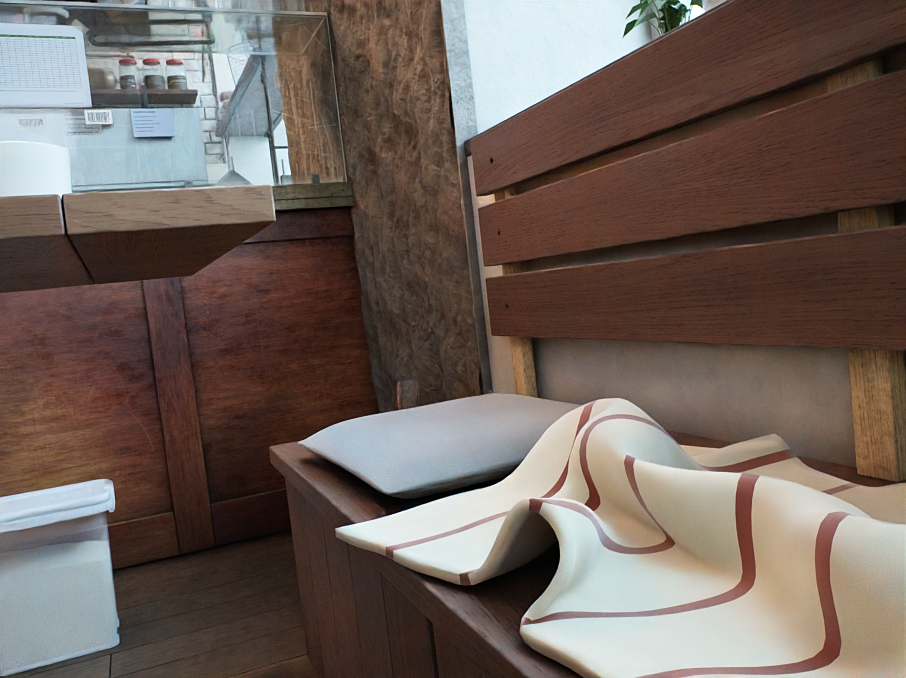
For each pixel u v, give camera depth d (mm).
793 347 854
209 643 1536
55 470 2002
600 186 1049
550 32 1643
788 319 780
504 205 1313
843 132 695
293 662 1414
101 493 1553
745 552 518
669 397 1065
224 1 4880
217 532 2151
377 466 858
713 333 883
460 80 1554
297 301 2249
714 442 954
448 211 1629
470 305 1617
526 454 867
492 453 858
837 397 809
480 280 1578
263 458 2216
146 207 526
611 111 1005
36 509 1492
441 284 1714
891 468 720
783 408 879
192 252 756
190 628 1619
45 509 1498
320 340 2278
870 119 669
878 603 388
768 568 498
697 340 909
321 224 2257
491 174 1343
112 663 1494
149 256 747
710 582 525
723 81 820
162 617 1697
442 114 1599
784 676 401
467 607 547
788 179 758
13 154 708
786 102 821
